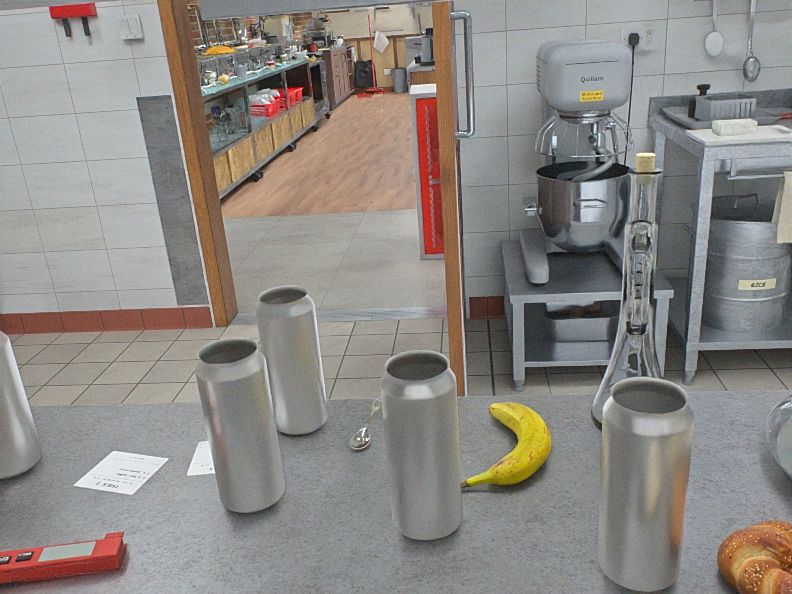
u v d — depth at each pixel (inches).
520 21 108.81
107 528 28.03
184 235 126.39
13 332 136.47
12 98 119.87
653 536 21.91
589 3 107.08
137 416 36.01
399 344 119.79
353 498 28.65
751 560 22.46
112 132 120.59
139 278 130.28
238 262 167.22
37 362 123.62
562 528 26.14
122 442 33.83
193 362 119.12
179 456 32.37
